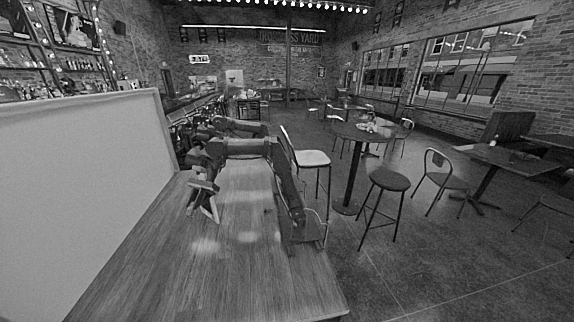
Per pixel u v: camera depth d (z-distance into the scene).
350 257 1.590
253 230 0.863
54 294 0.478
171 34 9.635
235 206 1.025
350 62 9.922
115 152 0.773
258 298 0.581
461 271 1.423
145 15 7.373
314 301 0.573
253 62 11.114
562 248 1.581
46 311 0.453
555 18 2.860
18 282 0.403
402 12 6.104
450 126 4.948
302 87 12.373
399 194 2.479
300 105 10.372
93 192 0.646
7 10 2.645
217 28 9.916
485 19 3.853
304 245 0.785
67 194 0.547
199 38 9.966
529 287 1.273
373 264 1.519
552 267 1.411
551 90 3.009
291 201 0.736
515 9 3.343
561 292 1.224
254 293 0.596
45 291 0.457
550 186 2.627
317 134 5.100
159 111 1.163
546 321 1.068
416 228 1.890
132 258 0.697
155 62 8.175
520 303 1.176
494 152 2.027
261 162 3.413
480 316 1.121
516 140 3.346
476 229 1.848
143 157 0.981
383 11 7.019
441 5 4.787
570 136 2.798
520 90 3.427
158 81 8.423
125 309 0.530
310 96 12.759
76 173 0.584
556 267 1.409
